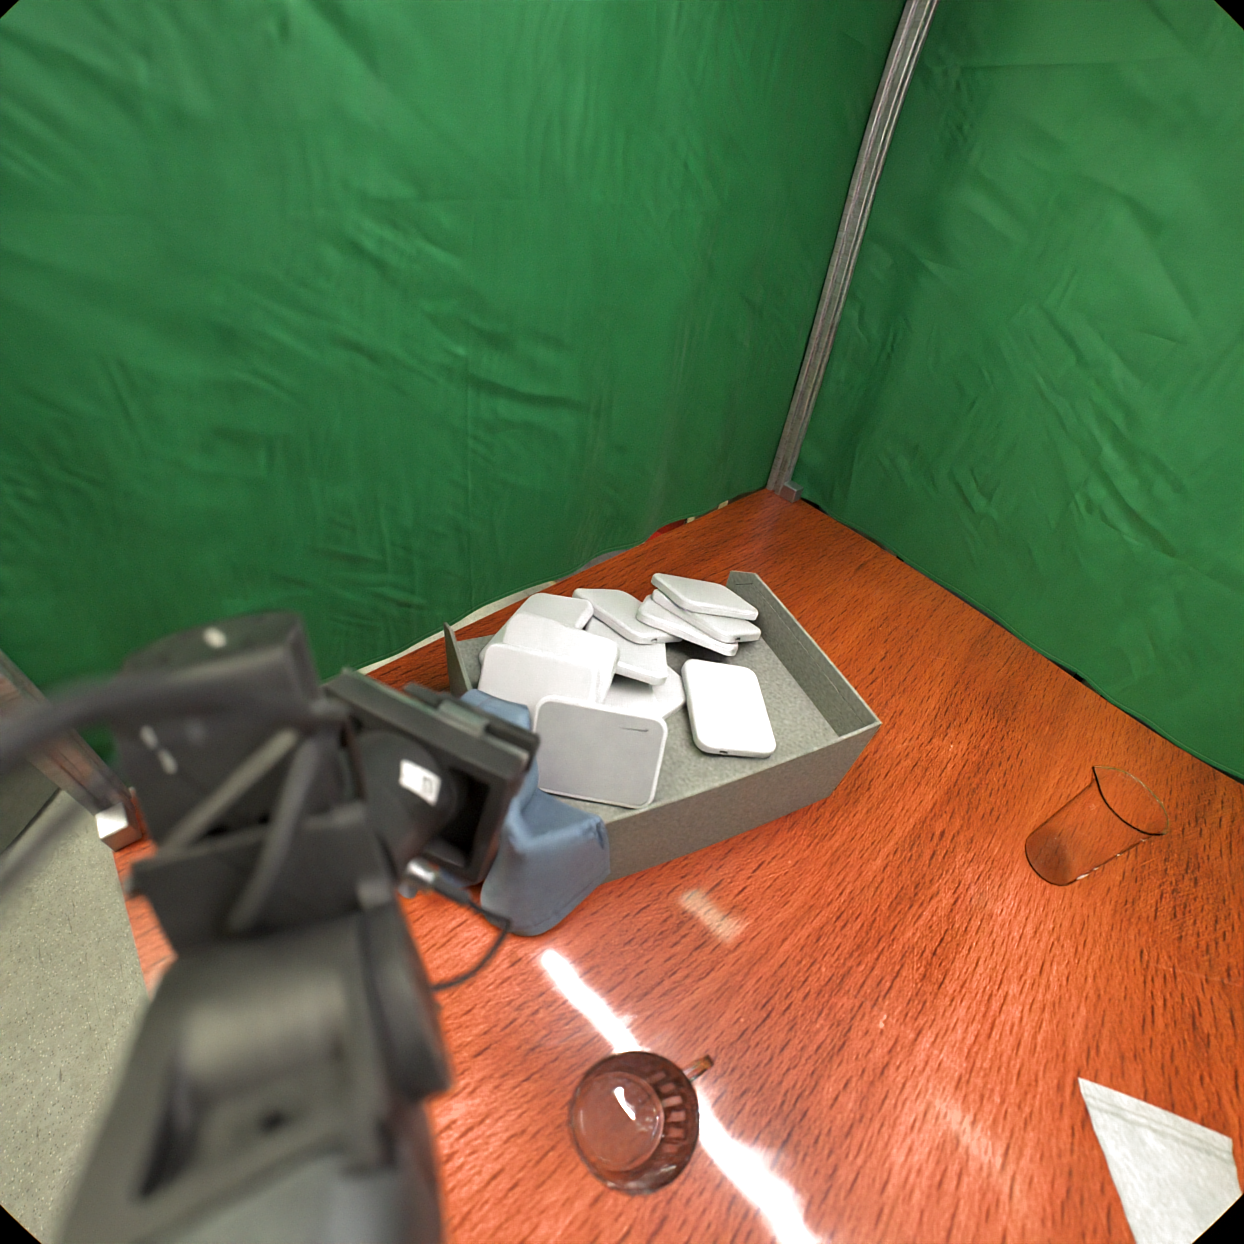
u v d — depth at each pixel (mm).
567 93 396
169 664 140
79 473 321
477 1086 349
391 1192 77
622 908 473
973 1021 408
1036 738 668
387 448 503
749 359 810
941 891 503
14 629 338
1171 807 599
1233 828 585
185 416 357
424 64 324
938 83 597
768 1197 316
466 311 480
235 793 132
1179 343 544
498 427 586
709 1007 413
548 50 367
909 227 704
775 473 1030
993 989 429
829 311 821
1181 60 470
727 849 527
